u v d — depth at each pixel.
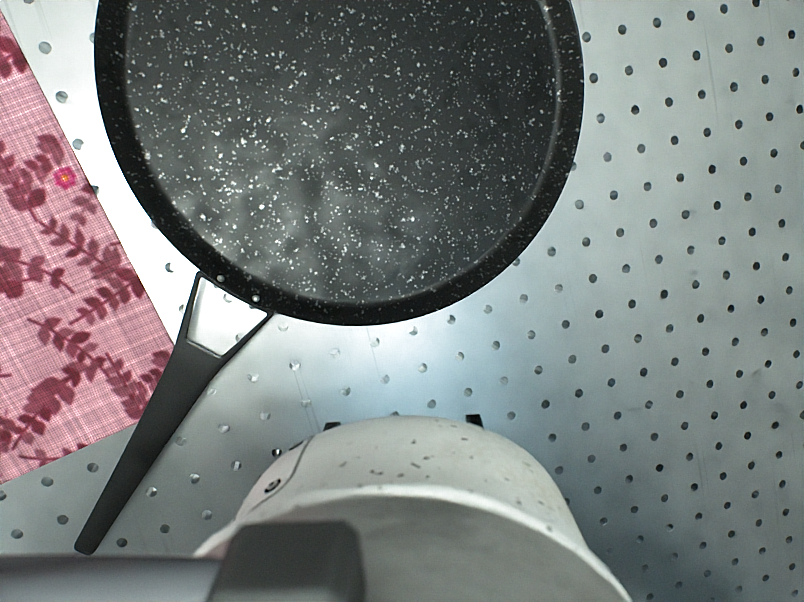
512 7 0.311
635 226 0.351
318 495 0.068
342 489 0.068
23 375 0.288
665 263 0.359
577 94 0.318
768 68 0.355
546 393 0.355
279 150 0.296
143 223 0.292
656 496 0.384
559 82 0.322
